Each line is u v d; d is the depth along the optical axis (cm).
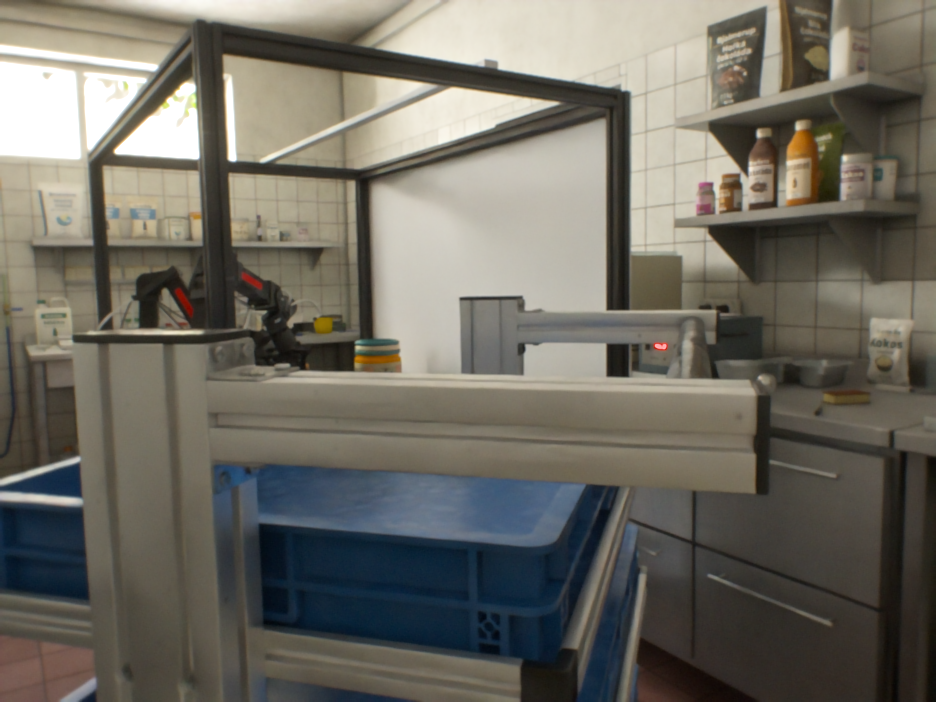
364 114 196.9
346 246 554.8
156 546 38.1
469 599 38.7
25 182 443.6
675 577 208.7
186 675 38.9
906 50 213.8
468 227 232.7
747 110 227.1
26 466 454.3
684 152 283.7
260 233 496.2
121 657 39.8
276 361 206.4
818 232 240.4
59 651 253.6
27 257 446.9
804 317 246.3
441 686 38.6
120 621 39.7
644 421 30.3
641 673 232.1
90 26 452.9
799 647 177.0
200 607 37.7
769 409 28.8
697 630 203.3
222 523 37.7
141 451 37.8
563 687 36.7
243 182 511.4
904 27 213.9
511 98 374.1
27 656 250.4
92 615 39.8
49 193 433.1
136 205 459.7
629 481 30.7
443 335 249.6
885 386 204.4
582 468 31.2
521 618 39.1
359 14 472.1
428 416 33.0
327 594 42.4
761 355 242.2
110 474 39.0
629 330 95.4
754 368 212.5
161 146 751.0
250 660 40.2
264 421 36.3
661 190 294.6
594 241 186.1
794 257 247.9
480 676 37.9
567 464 31.4
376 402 33.7
